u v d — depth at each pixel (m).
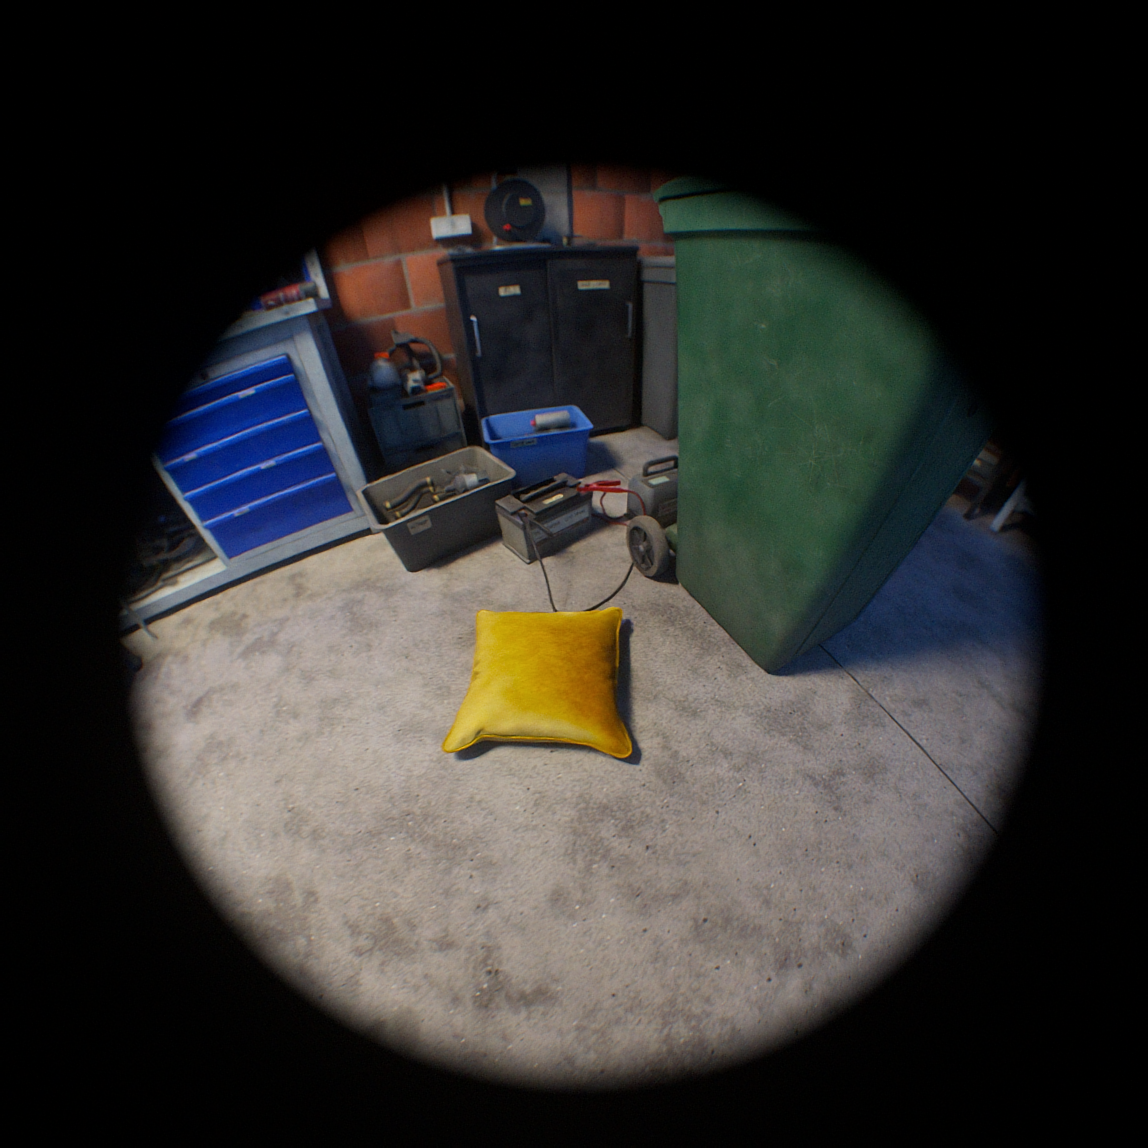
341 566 1.377
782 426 0.612
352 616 1.191
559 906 0.658
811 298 0.445
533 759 0.866
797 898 0.637
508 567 1.324
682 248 0.590
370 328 1.467
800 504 0.653
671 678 1.003
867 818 0.725
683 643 1.080
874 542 0.629
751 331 0.568
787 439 0.615
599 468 1.812
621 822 0.765
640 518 1.162
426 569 1.336
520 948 0.606
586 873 0.699
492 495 1.307
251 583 1.343
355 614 1.197
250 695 0.983
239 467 1.075
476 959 0.591
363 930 0.612
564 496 1.279
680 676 1.006
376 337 1.507
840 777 0.795
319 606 1.231
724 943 0.597
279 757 0.856
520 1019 0.524
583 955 0.598
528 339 1.561
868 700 0.925
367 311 1.411
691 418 0.820
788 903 0.633
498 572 1.308
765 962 0.567
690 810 0.775
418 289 1.443
